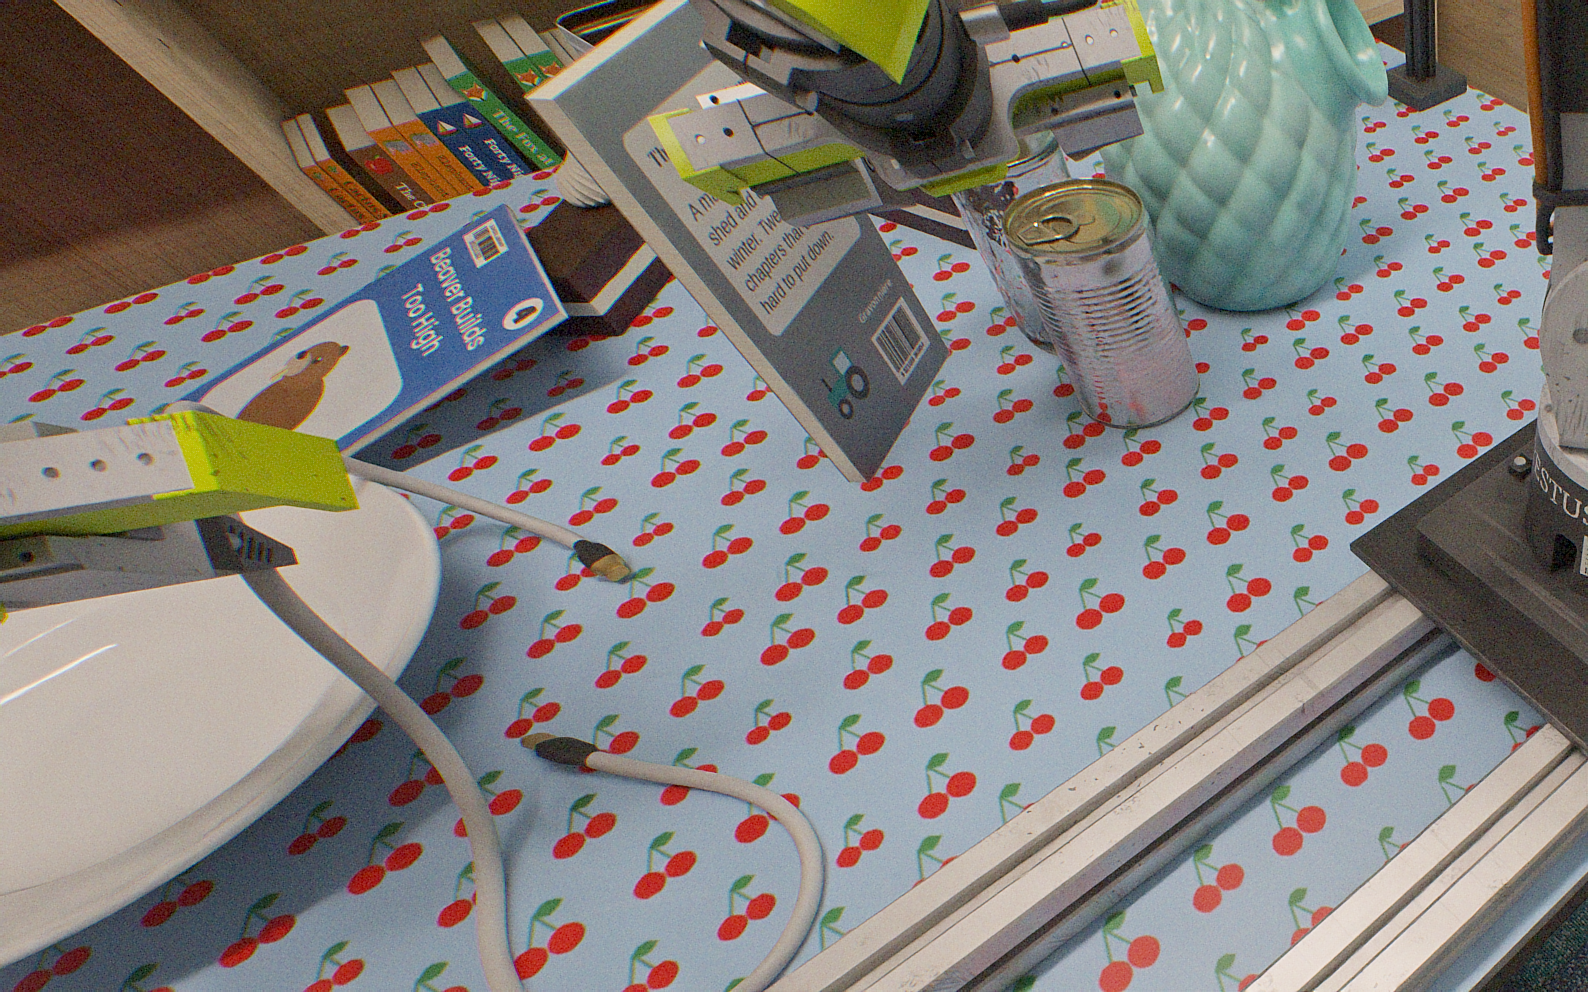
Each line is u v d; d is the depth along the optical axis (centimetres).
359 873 35.0
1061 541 45.4
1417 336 55.4
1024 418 50.6
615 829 36.2
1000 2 116.9
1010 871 32.1
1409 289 58.2
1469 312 56.8
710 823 36.5
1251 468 48.6
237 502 22.6
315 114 98.0
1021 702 39.9
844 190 34.8
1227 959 33.7
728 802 37.0
